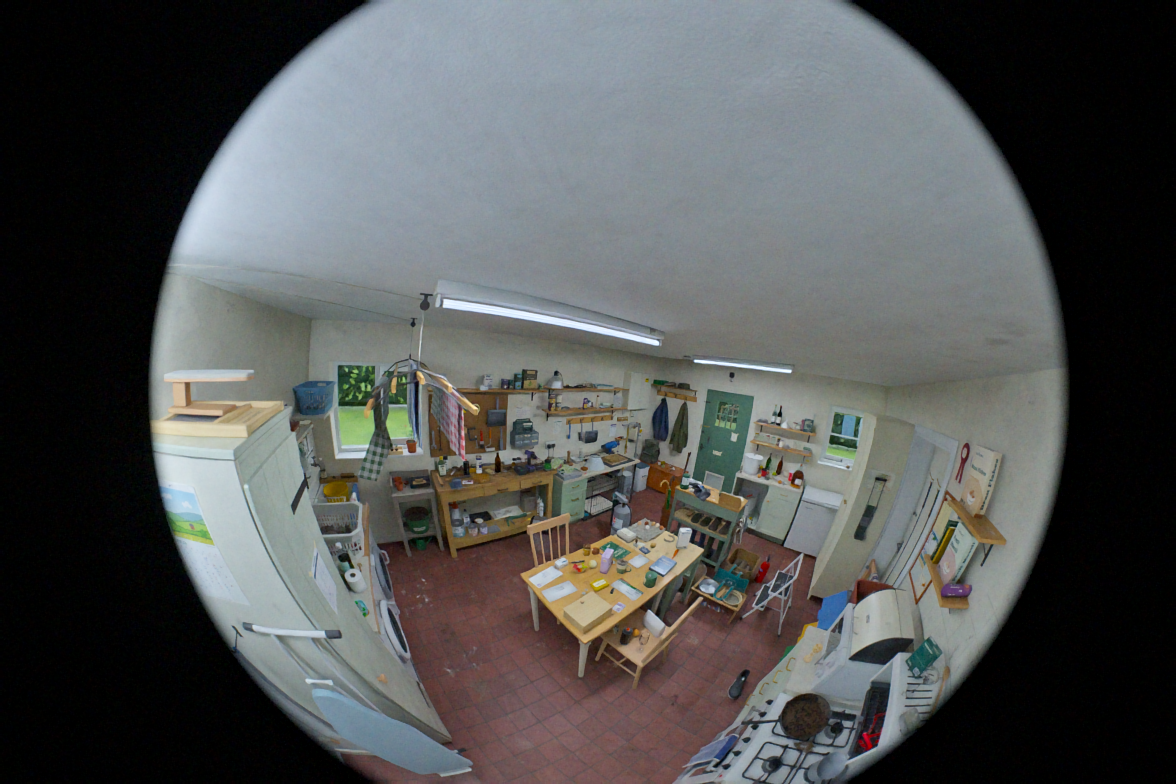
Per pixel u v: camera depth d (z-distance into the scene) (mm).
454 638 1227
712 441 4274
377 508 1957
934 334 352
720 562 2445
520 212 340
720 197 254
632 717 795
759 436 3689
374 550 1247
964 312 176
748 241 347
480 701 738
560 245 472
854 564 1462
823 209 201
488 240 441
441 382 950
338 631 218
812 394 3104
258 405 286
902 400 1673
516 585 2050
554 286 788
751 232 317
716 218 306
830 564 1656
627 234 404
